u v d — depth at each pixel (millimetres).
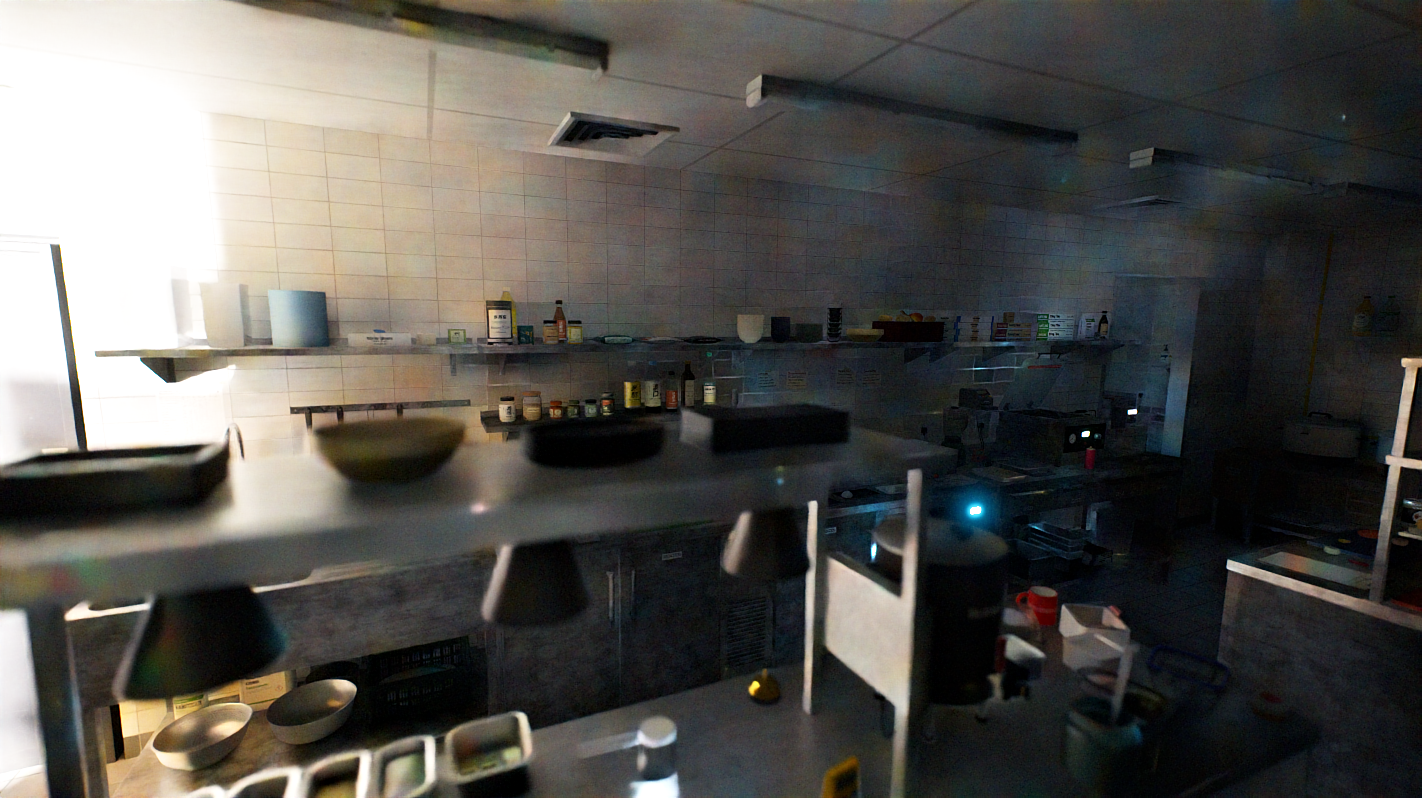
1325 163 3082
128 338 2423
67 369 2365
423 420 983
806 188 3566
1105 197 3906
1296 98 2192
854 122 2218
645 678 2746
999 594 1339
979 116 2354
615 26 1663
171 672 760
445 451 868
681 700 1518
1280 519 5129
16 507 688
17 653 2486
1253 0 1528
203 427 2552
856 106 2138
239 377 2580
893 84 2053
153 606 779
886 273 3880
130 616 1966
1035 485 3649
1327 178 3395
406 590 2294
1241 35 1712
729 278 3439
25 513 691
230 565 657
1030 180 3439
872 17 1604
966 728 1429
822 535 1413
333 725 2389
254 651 816
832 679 1613
